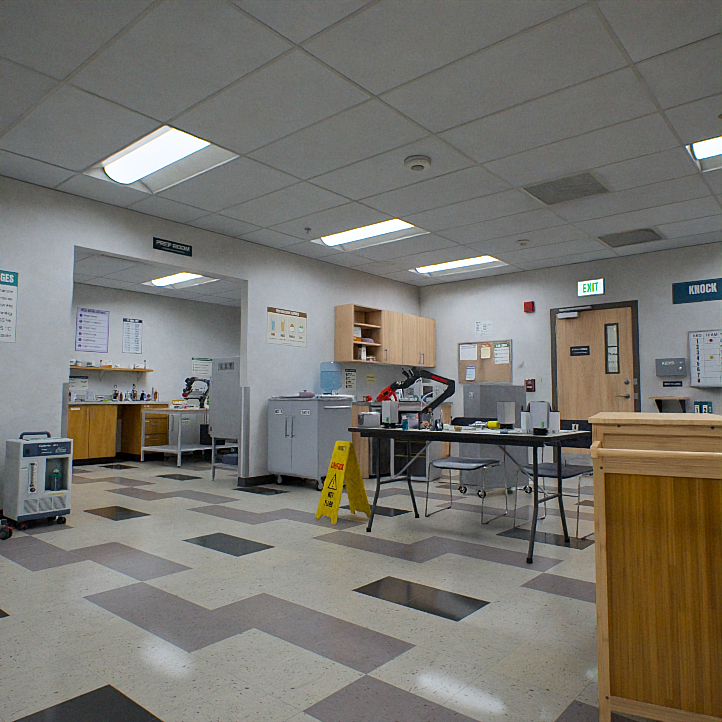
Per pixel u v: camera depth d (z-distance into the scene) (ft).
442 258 22.908
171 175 14.830
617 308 22.455
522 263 23.718
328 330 23.504
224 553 11.423
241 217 17.785
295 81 10.150
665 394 21.208
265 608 8.442
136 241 17.204
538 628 7.736
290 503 16.874
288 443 19.734
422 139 12.376
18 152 13.118
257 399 20.503
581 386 23.201
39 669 6.527
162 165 13.958
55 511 13.835
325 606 8.530
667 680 5.042
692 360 20.653
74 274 26.093
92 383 28.324
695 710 4.939
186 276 26.807
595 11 8.273
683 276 21.033
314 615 8.175
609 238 20.020
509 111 11.174
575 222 18.158
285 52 9.277
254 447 20.308
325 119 11.501
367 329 25.045
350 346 23.084
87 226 16.094
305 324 22.499
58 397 15.306
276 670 6.520
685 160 13.443
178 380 32.001
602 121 11.565
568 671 6.517
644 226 18.587
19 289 14.687
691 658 4.976
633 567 5.212
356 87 10.313
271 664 6.667
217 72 9.869
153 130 11.996
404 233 19.881
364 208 16.906
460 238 20.037
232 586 9.423
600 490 5.353
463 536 12.893
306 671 6.498
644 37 8.877
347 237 20.218
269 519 14.639
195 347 32.934
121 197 16.046
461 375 26.858
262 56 9.403
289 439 19.713
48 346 15.167
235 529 13.513
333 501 14.373
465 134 12.152
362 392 25.001
